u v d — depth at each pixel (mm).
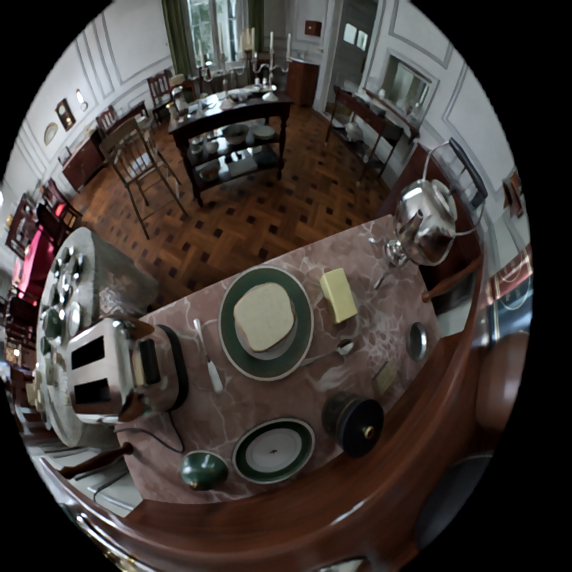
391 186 1665
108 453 150
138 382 162
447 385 54
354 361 314
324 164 1746
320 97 2156
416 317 339
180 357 297
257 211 1470
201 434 267
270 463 244
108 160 663
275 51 1949
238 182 1604
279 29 1466
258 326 280
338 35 979
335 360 317
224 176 1376
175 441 255
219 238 1378
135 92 1555
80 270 448
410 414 191
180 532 100
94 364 142
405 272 384
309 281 374
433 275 533
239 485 228
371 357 315
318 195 1554
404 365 300
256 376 293
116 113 1610
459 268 356
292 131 2015
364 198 1582
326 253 398
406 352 310
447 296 578
